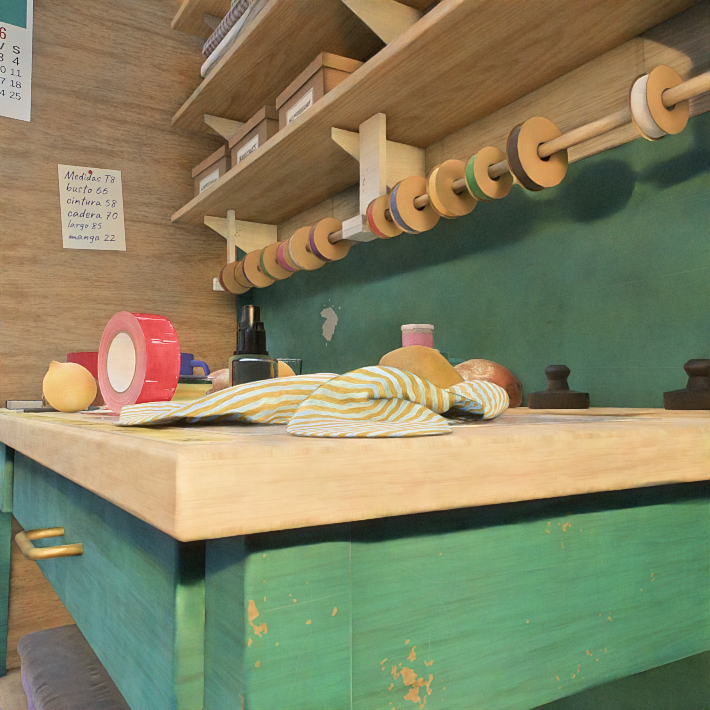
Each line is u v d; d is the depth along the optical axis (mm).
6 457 1012
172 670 307
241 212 1694
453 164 915
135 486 262
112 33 1801
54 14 1729
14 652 1598
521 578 368
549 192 1010
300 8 1274
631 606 413
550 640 376
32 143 1682
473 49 915
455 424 376
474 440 285
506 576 362
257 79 1550
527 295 1041
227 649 284
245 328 628
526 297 1042
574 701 949
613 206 914
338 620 290
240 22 1482
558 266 991
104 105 1778
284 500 237
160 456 235
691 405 602
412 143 1245
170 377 708
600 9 828
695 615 445
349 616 294
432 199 913
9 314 1632
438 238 1230
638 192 882
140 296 1795
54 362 872
